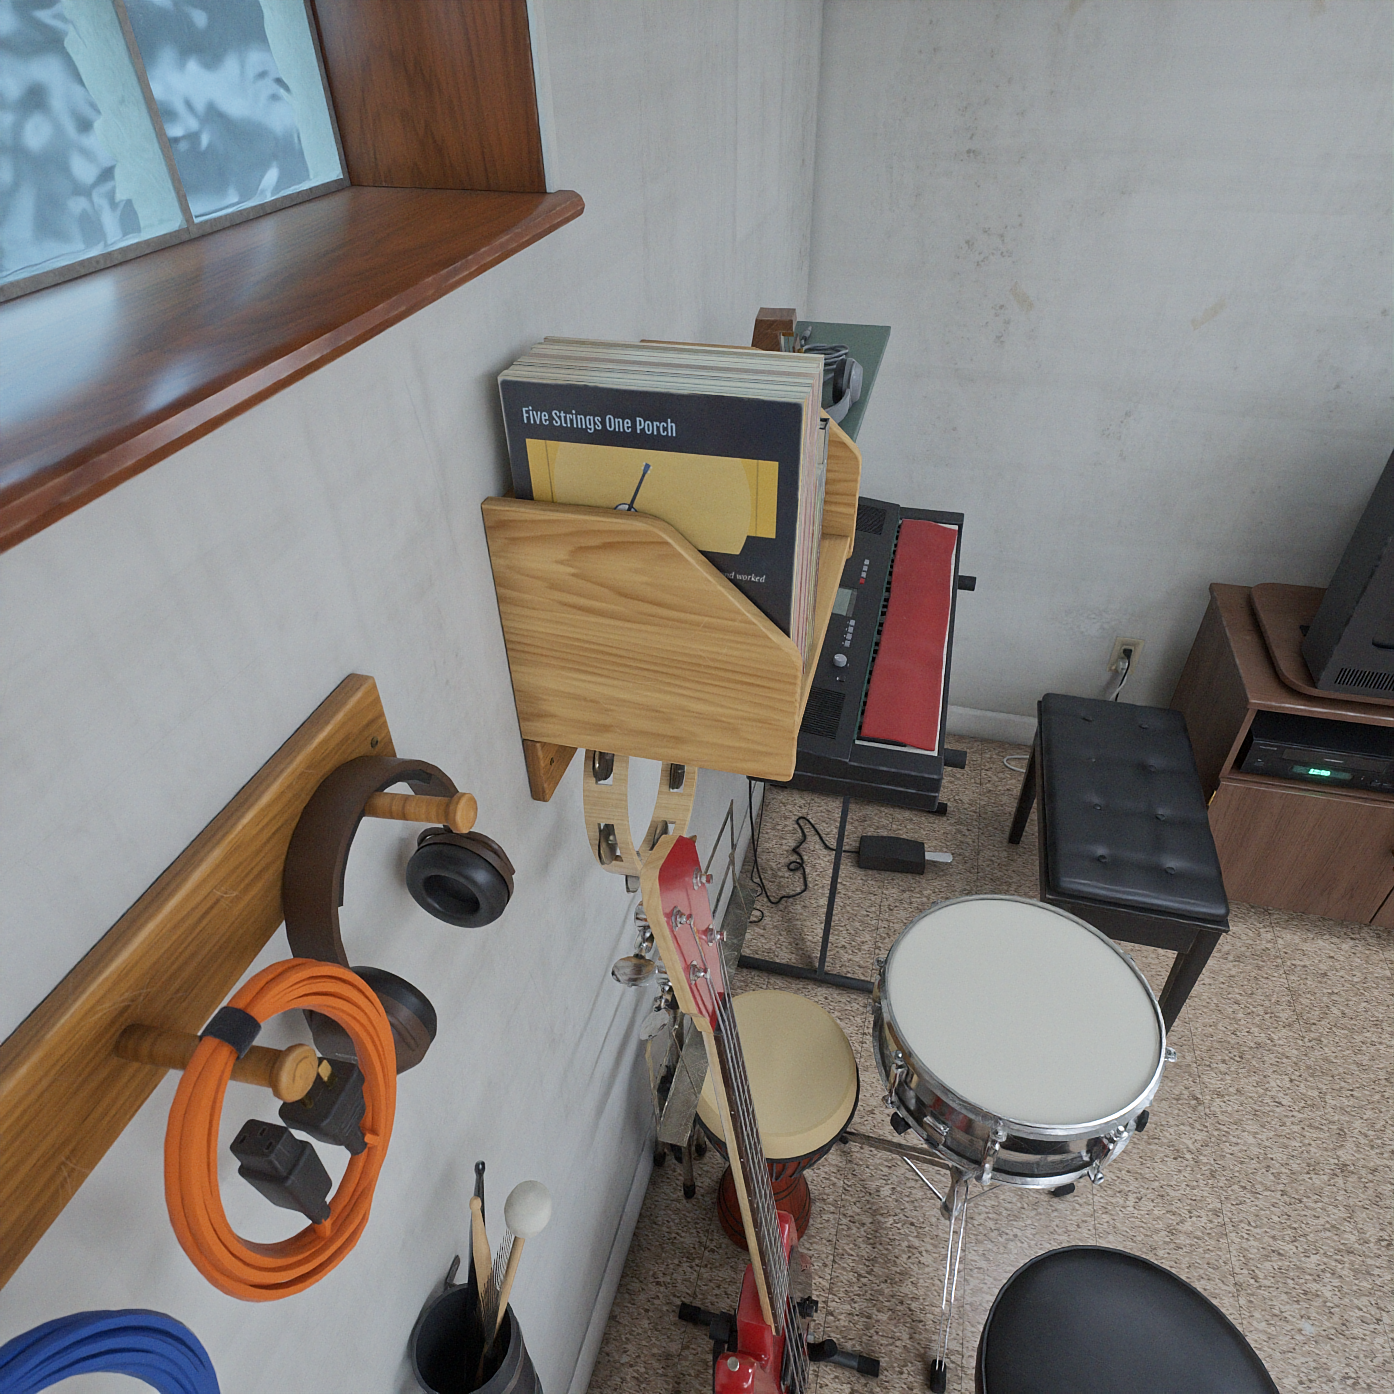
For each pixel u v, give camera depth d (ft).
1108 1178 5.860
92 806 1.375
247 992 1.339
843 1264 5.493
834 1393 5.003
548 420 2.290
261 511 1.630
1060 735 6.756
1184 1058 6.491
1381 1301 5.318
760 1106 4.546
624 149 3.039
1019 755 8.950
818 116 6.422
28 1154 1.284
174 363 1.479
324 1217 1.503
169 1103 1.626
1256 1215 5.682
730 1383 3.323
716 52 3.881
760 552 2.363
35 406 1.337
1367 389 6.583
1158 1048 4.023
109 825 1.410
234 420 1.537
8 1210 1.267
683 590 2.412
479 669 2.555
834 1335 5.212
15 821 1.258
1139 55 5.805
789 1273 3.735
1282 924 7.378
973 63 6.034
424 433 2.107
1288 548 7.378
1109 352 6.850
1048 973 4.325
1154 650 8.197
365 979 1.865
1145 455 7.224
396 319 1.825
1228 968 7.064
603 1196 4.915
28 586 1.226
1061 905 5.832
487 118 2.496
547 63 2.420
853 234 6.806
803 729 5.095
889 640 5.800
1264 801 6.621
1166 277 6.477
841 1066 4.705
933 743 5.078
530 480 2.407
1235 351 6.644
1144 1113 4.219
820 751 4.971
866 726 5.146
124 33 1.939
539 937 3.349
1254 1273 5.434
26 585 1.223
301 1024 1.978
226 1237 1.298
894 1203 5.758
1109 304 6.663
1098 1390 3.448
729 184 4.395
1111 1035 4.072
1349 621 5.716
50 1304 1.441
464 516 2.346
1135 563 7.764
